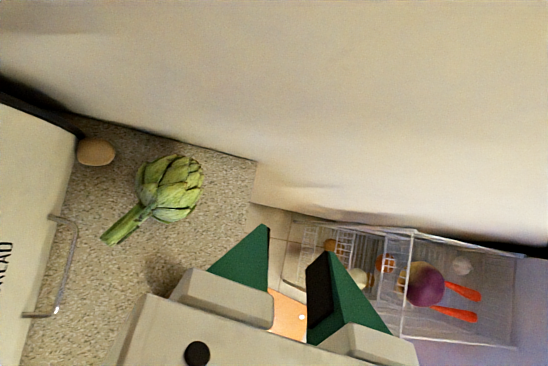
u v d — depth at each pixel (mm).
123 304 519
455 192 553
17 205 396
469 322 1189
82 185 512
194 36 232
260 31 212
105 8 218
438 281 944
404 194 654
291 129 393
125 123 517
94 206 516
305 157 513
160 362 80
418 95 254
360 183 630
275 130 408
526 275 1058
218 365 86
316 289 152
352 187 686
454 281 1277
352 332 123
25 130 393
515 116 257
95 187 518
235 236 584
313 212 1448
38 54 315
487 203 590
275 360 94
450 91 239
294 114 343
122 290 520
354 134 368
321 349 104
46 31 266
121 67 308
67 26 252
